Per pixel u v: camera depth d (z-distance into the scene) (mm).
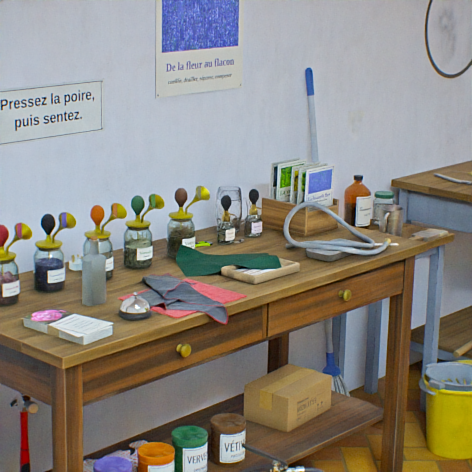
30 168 3423
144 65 3671
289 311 3420
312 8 4208
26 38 3326
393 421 3959
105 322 2946
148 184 3781
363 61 4484
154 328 2984
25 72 3345
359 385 4880
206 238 3836
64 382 2828
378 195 4546
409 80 4729
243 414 3967
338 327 4559
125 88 3632
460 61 4975
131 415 3925
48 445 3679
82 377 2872
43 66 3387
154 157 3778
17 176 3394
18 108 3348
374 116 4602
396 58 4636
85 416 3771
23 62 3334
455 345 4744
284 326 3416
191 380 4111
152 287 3281
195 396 4142
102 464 3289
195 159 3917
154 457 3336
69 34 3434
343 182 4537
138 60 3649
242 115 4045
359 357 4842
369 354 4775
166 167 3825
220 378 4223
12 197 3395
